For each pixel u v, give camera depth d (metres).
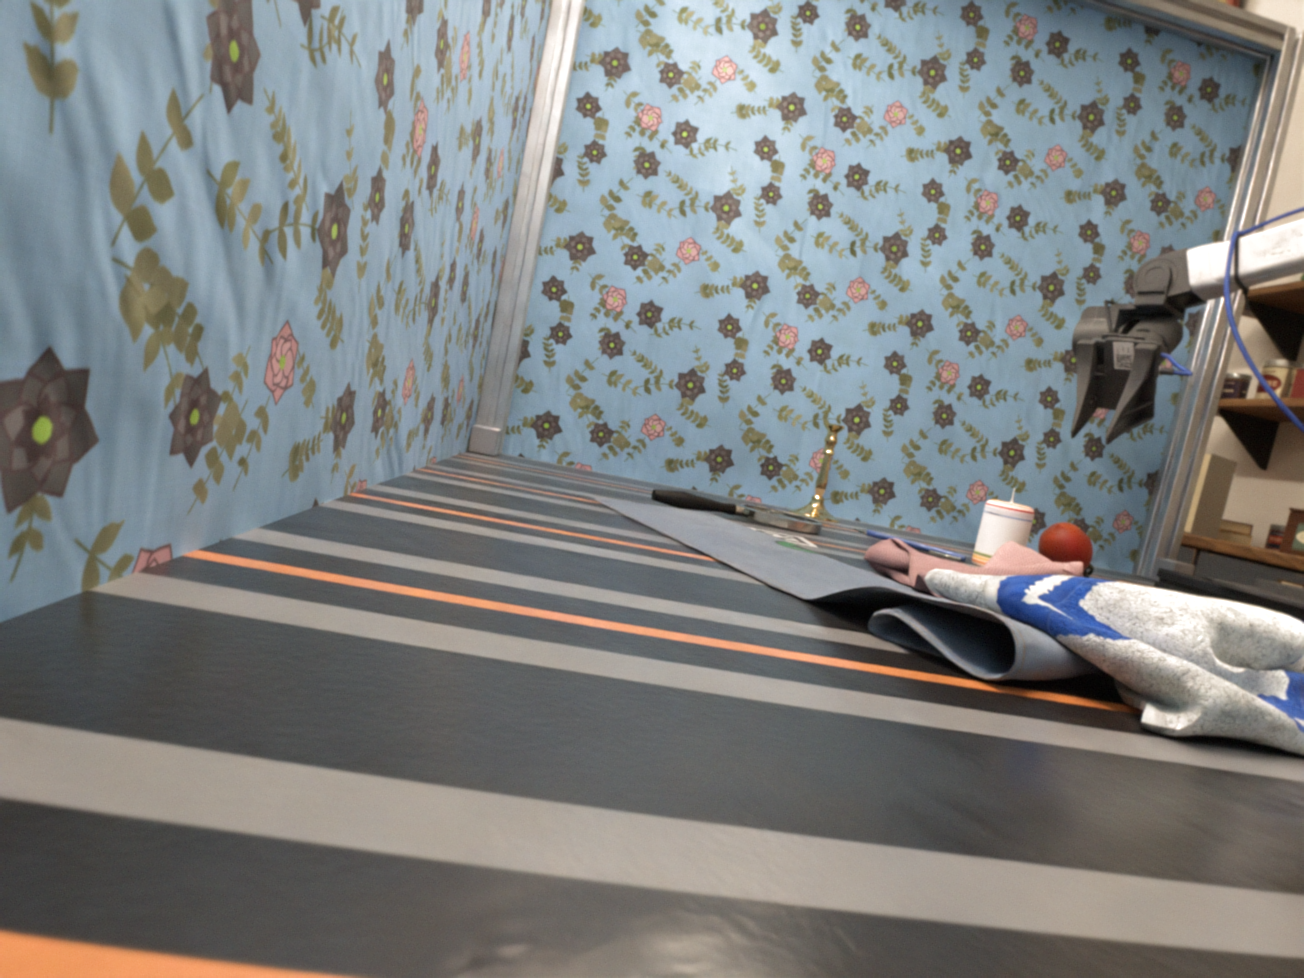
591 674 0.246
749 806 0.177
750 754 0.207
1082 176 1.106
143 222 0.222
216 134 0.252
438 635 0.254
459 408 0.874
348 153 0.375
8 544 0.191
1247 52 1.093
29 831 0.118
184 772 0.144
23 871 0.110
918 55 1.062
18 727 0.147
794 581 0.484
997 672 0.341
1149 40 1.090
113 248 0.210
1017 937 0.144
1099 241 1.121
